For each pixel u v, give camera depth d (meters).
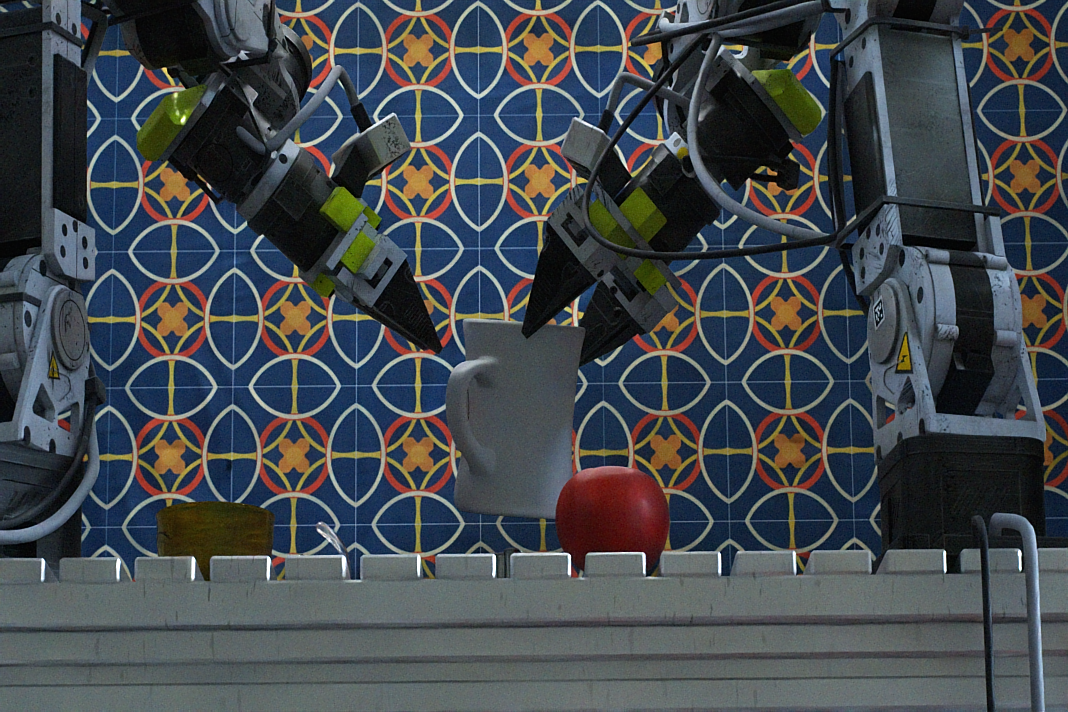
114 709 1.669
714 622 1.679
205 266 2.647
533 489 2.178
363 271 2.090
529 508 2.177
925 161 1.885
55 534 1.788
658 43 2.694
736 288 2.643
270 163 2.153
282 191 2.134
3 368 1.803
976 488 1.774
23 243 1.887
